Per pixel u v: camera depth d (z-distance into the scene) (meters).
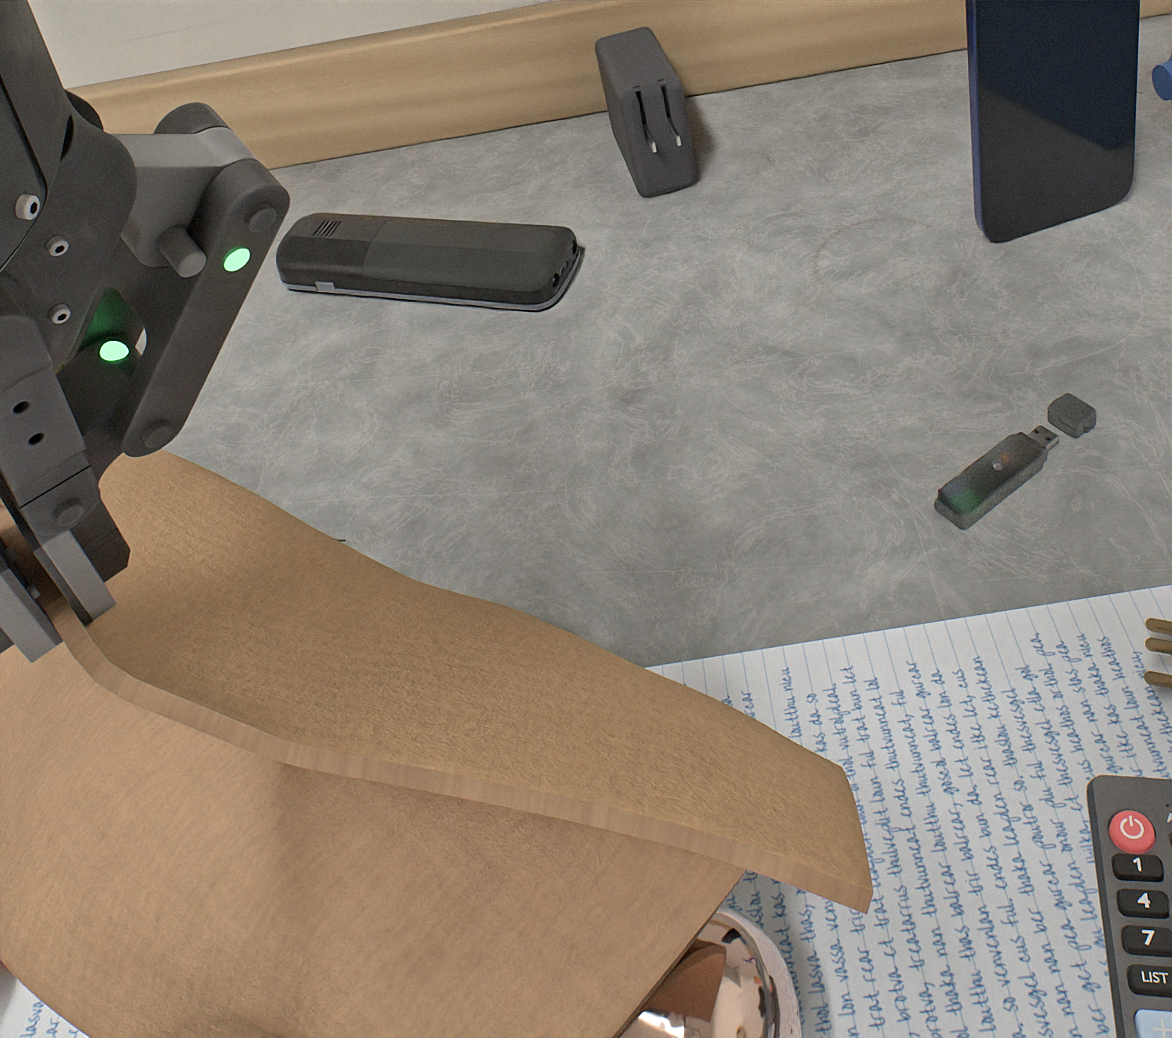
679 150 0.648
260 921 0.308
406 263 0.617
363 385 0.576
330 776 0.324
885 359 0.530
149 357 0.214
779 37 0.722
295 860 0.312
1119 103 0.558
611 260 0.622
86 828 0.334
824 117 0.697
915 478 0.474
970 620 0.418
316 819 0.318
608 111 0.704
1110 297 0.537
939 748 0.384
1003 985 0.327
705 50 0.725
